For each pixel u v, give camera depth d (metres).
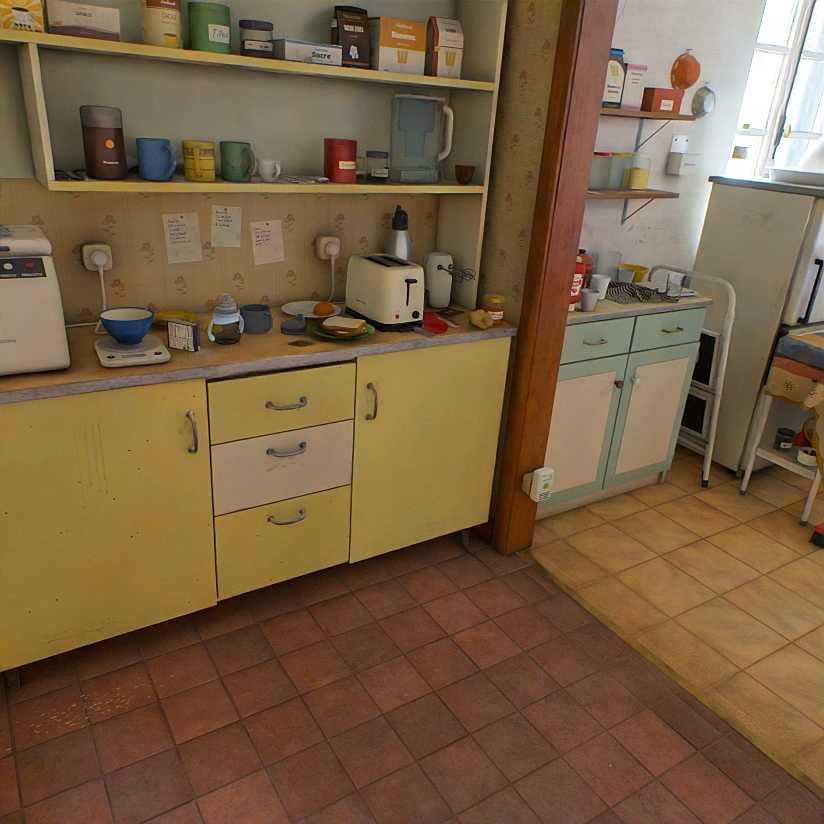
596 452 2.802
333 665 2.021
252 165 1.859
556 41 1.995
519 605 2.326
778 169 2.956
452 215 2.435
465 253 2.407
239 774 1.680
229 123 2.005
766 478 3.316
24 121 1.748
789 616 2.376
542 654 2.122
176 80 1.893
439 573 2.456
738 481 3.267
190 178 1.816
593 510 2.930
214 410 1.823
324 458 2.070
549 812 1.644
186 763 1.698
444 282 2.395
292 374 1.908
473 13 2.183
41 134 1.580
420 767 1.733
